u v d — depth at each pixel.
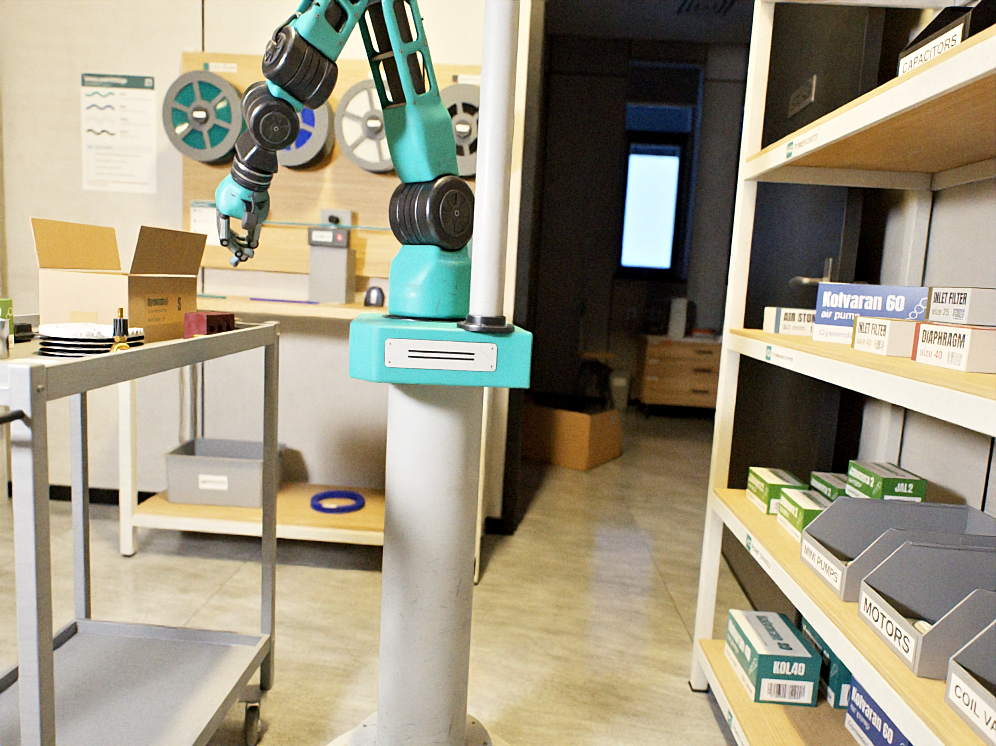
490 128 0.973
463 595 1.204
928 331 0.976
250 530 2.342
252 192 1.019
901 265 1.655
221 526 2.346
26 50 2.670
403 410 1.146
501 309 1.016
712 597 1.750
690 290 5.859
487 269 0.997
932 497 1.561
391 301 1.153
